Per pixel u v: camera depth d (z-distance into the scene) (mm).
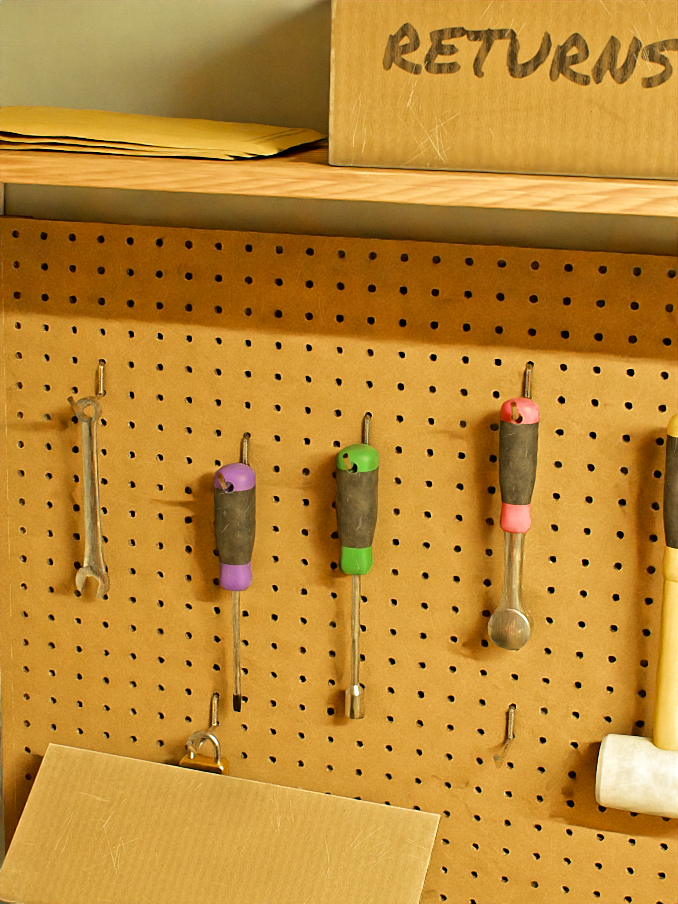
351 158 1099
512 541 1302
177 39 1351
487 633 1363
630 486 1302
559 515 1324
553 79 1054
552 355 1297
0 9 1388
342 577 1388
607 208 1036
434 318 1317
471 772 1394
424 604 1399
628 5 1033
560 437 1309
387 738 1409
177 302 1376
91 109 1385
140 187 1120
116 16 1361
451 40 1065
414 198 1069
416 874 1331
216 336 1373
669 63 1035
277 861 1364
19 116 1230
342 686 1411
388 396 1342
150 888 1378
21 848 1424
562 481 1317
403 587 1375
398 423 1345
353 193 1079
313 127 1335
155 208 1389
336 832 1365
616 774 1298
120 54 1367
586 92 1051
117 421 1415
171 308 1378
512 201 1051
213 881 1368
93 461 1399
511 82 1061
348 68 1086
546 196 1045
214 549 1418
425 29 1068
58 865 1408
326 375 1353
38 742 1509
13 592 1482
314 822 1374
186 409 1395
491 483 1334
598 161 1059
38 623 1481
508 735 1373
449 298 1310
